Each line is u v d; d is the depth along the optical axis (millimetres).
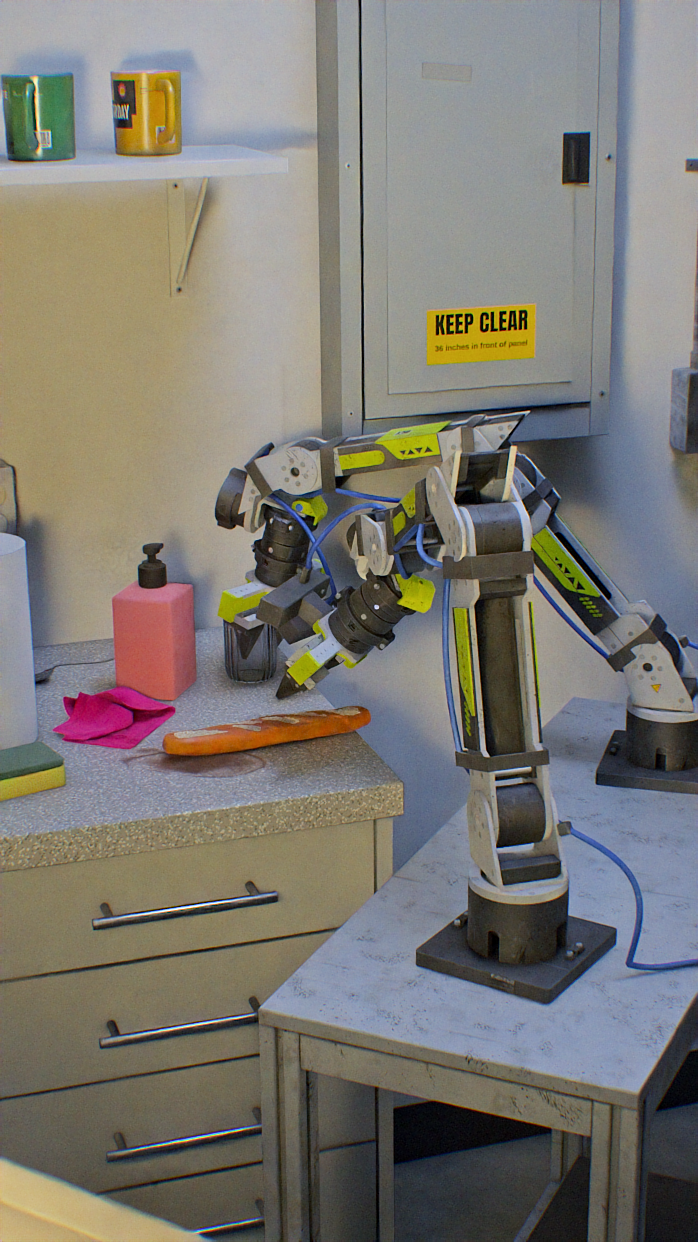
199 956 2095
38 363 2414
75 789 2056
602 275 2503
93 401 2451
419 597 2028
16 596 2120
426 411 2476
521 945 1754
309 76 2416
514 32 2363
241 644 2335
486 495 1831
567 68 2398
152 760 2132
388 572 1988
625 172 2587
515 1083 1625
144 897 2053
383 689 2700
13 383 2412
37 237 2368
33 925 2022
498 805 1755
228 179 2422
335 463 2224
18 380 2413
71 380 2434
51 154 2160
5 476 2393
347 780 2071
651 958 1796
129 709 2238
